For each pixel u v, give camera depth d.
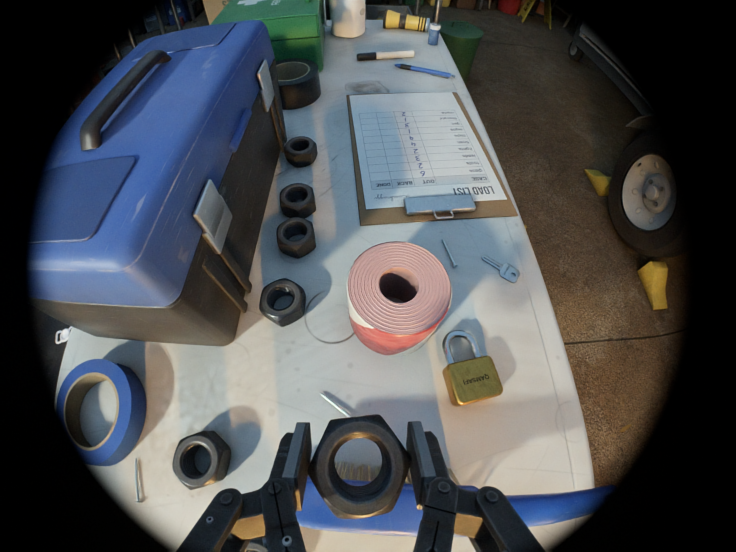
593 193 1.452
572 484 0.241
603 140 1.703
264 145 0.385
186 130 0.220
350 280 0.275
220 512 0.097
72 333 0.317
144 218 0.176
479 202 0.413
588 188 1.470
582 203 1.413
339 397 0.289
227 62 0.280
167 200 0.193
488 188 0.426
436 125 0.503
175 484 0.245
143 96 0.252
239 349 0.312
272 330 0.323
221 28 0.330
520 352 0.309
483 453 0.261
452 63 0.638
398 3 2.945
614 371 0.992
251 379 0.297
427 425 0.275
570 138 1.692
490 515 0.096
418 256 0.288
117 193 0.185
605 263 1.231
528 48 2.397
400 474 0.133
